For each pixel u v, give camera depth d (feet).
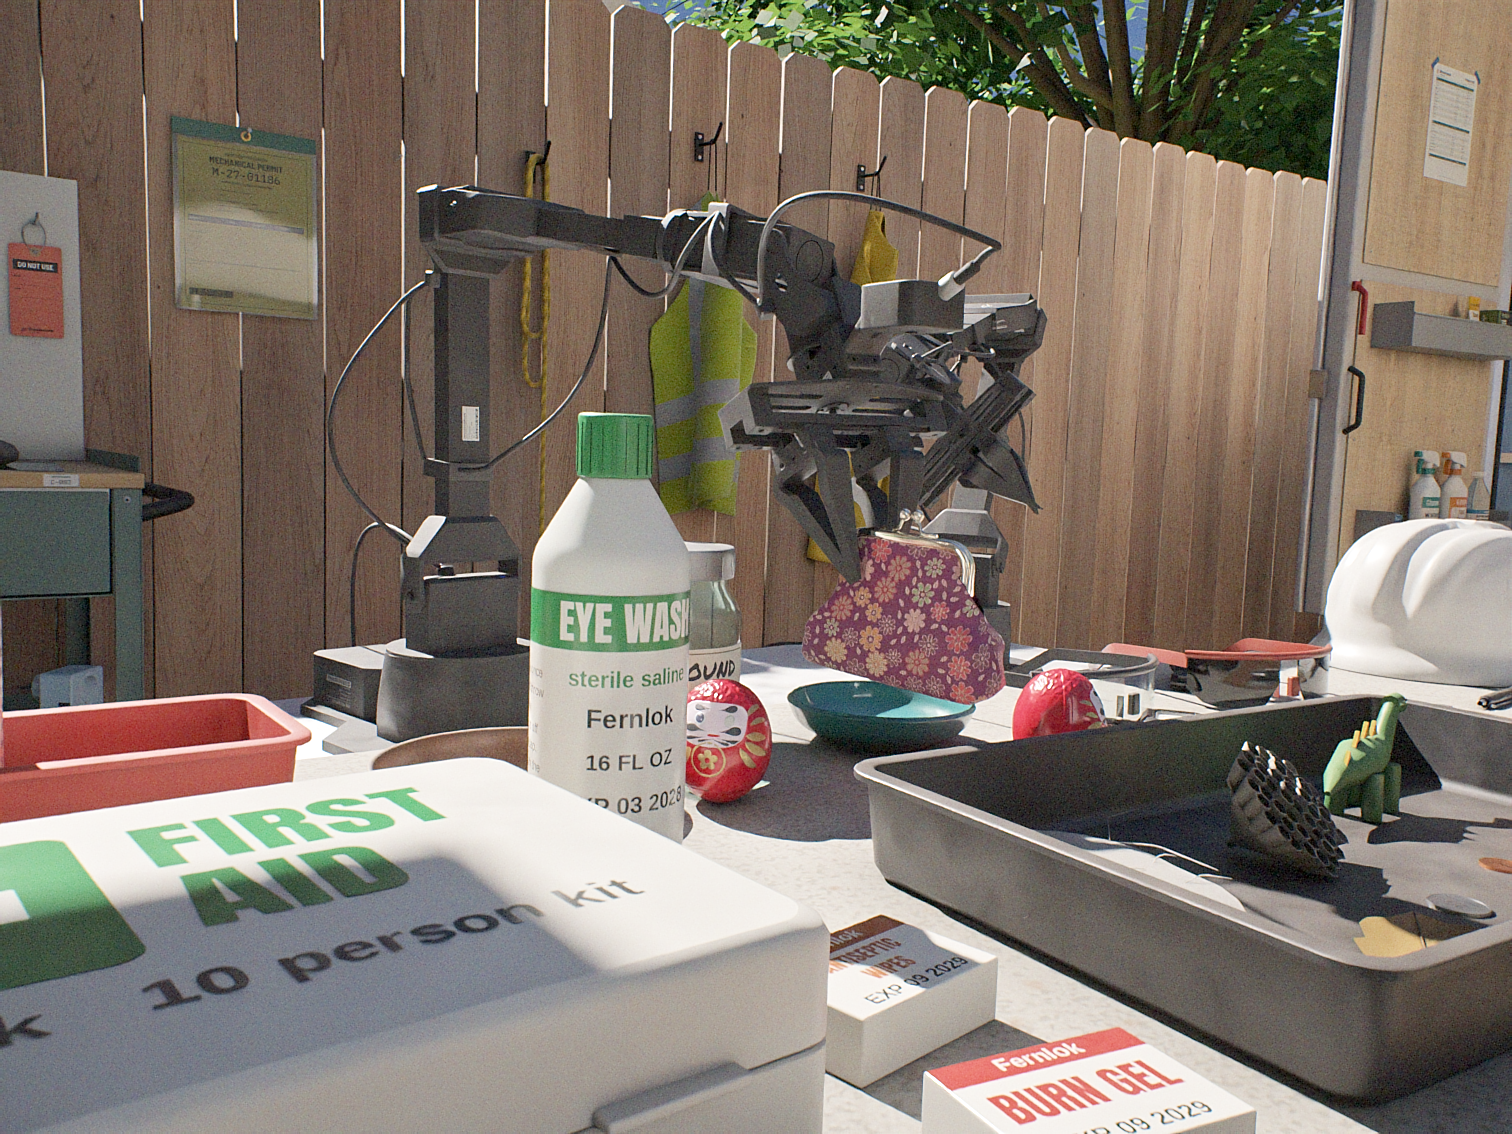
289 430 7.542
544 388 8.241
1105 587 11.956
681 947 0.993
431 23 7.796
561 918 1.044
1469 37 11.040
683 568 1.768
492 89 8.053
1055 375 11.285
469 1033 0.865
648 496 1.764
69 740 2.085
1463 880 1.950
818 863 1.945
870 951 1.436
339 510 7.755
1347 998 1.257
